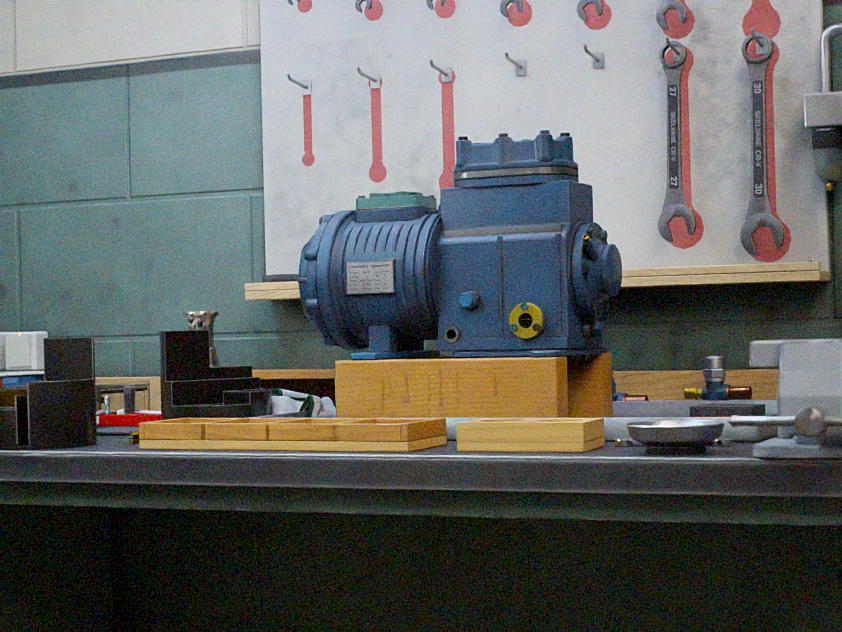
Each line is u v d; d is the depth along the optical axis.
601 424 1.950
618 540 2.592
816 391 1.632
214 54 2.890
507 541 2.668
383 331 2.310
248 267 2.864
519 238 2.215
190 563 2.915
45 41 3.039
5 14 3.077
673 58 2.532
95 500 2.137
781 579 2.486
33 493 2.178
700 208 2.518
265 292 2.747
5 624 2.637
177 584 2.926
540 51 2.623
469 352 2.241
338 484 1.941
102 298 2.989
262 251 2.852
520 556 2.659
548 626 2.640
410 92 2.716
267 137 2.827
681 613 2.550
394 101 2.728
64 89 3.022
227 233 2.881
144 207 2.951
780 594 2.487
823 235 2.441
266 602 2.852
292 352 2.829
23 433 2.168
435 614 2.721
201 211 2.902
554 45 2.613
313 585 2.814
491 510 1.910
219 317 2.888
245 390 2.472
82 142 3.006
